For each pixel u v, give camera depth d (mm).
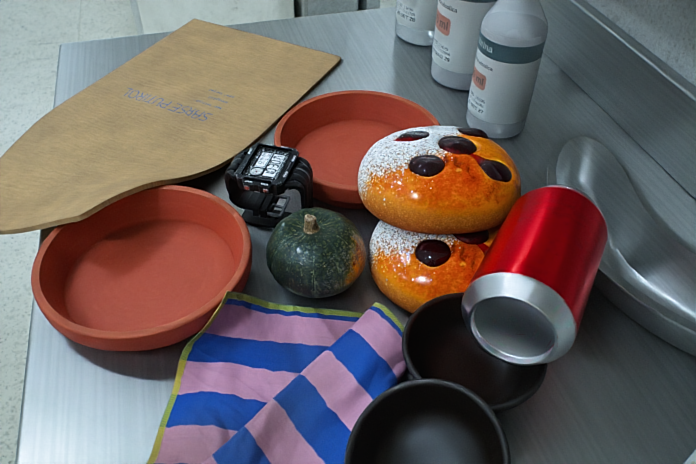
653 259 464
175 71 686
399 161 441
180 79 674
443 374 407
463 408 351
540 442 382
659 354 429
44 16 2784
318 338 434
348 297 462
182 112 628
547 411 397
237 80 674
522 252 357
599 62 639
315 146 583
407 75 694
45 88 2353
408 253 440
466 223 428
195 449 368
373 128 605
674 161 562
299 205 536
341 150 579
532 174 570
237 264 462
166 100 644
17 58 2512
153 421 389
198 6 2060
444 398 355
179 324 400
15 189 550
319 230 443
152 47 724
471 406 344
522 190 553
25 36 2647
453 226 429
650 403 402
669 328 416
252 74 683
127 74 680
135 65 694
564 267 352
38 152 582
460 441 355
